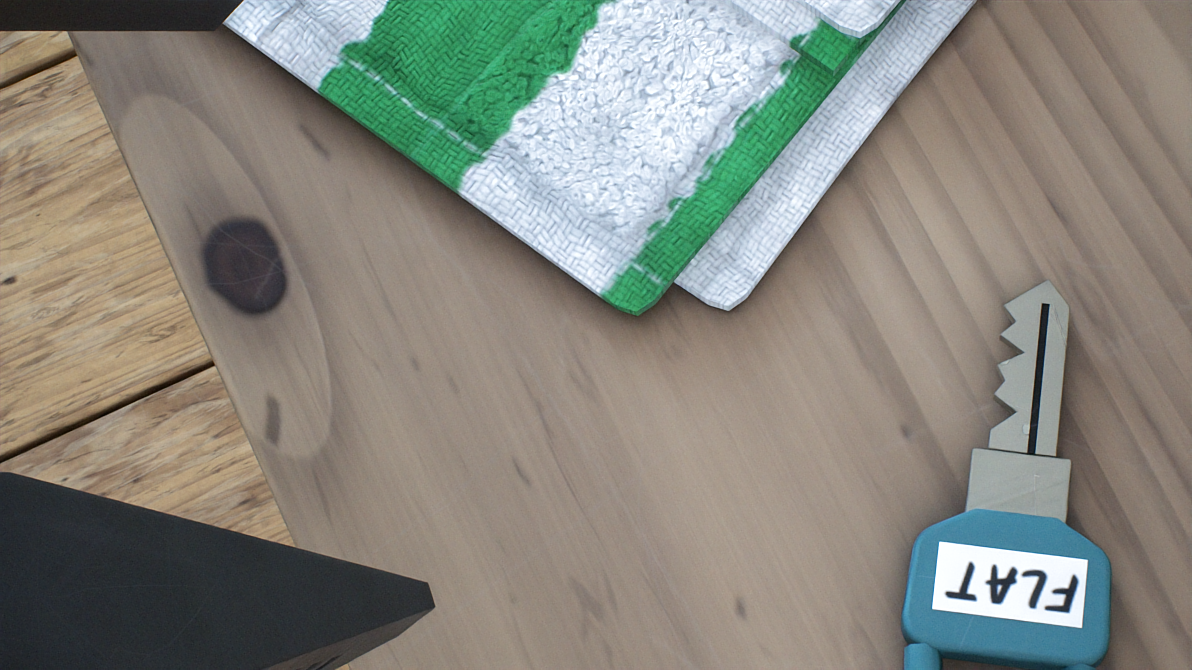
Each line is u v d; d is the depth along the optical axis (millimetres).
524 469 357
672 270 361
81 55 383
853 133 369
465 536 354
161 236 372
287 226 371
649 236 363
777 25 371
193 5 279
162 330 1237
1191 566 347
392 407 361
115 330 1238
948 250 365
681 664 347
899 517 352
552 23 375
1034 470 349
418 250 369
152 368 1231
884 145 371
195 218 373
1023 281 362
